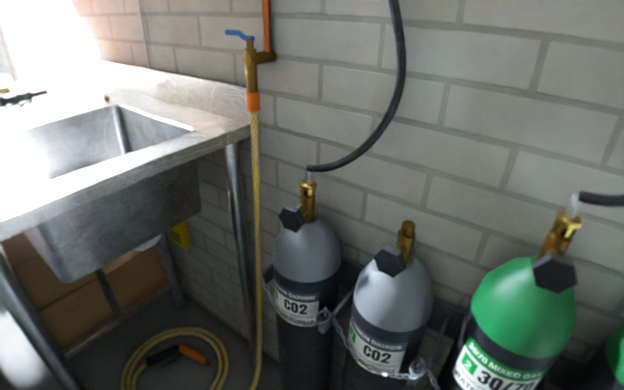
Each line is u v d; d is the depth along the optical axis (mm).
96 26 1002
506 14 396
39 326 471
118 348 1154
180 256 1277
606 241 420
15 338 1133
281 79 648
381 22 493
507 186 477
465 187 516
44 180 755
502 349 402
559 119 405
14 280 429
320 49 572
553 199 444
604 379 366
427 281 525
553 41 377
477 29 422
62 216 506
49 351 491
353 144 609
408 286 503
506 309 398
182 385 1051
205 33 722
